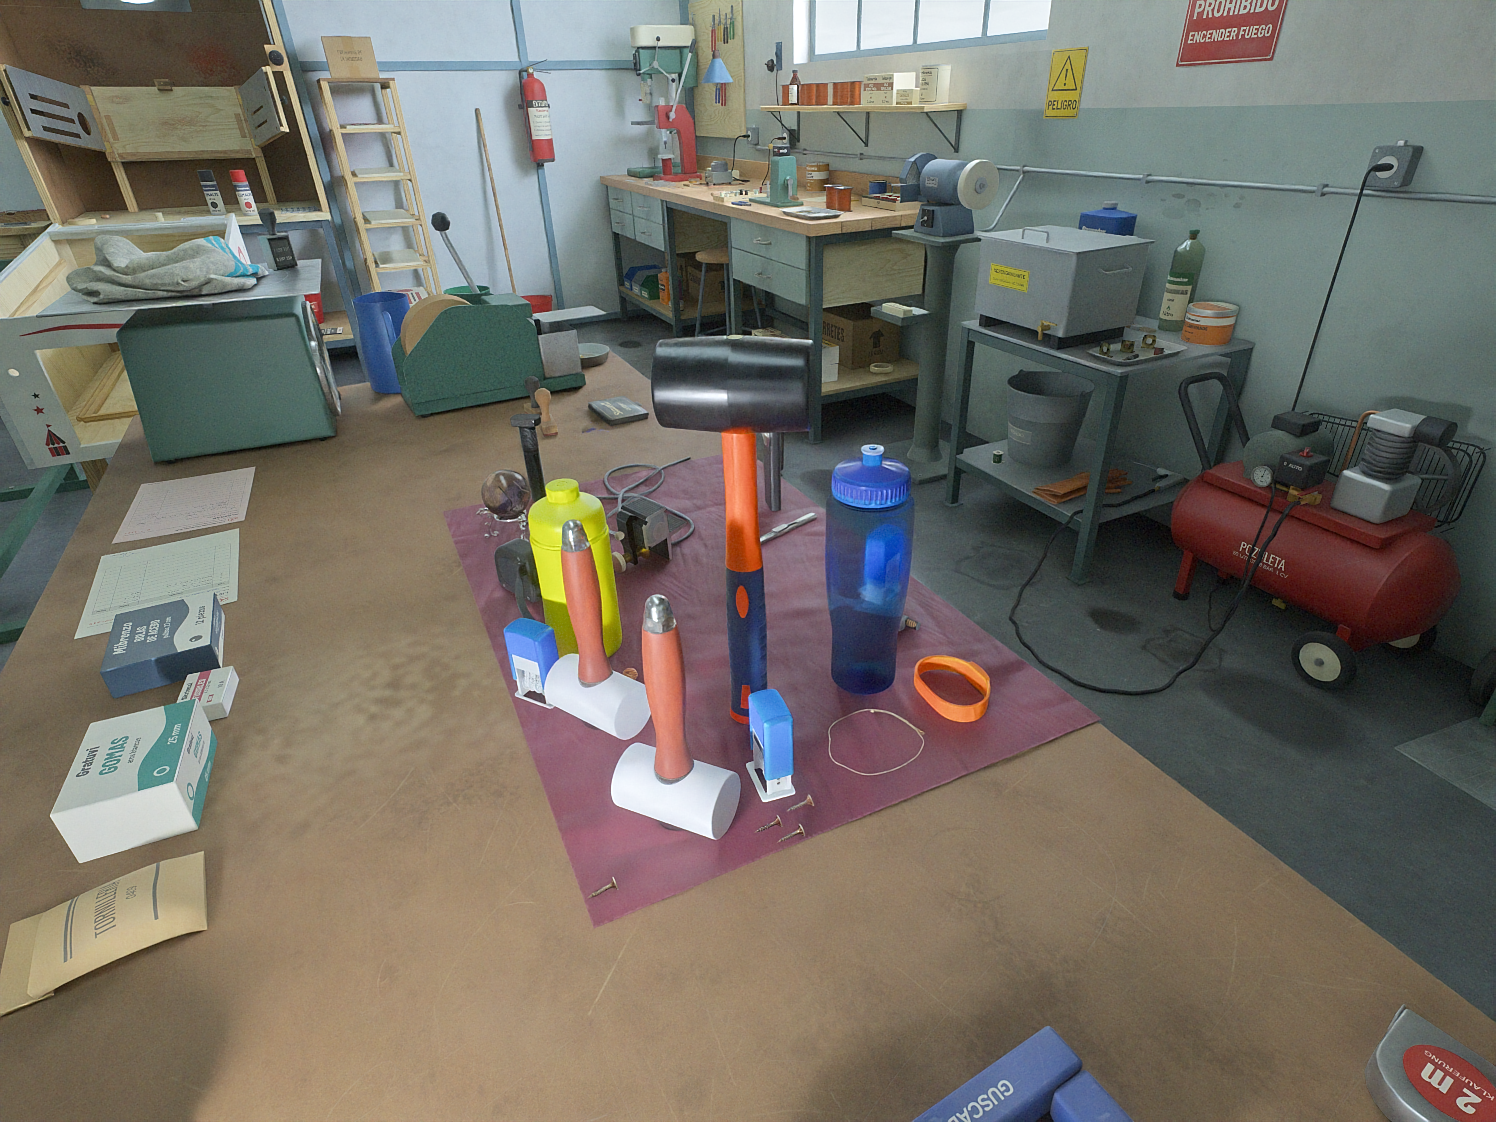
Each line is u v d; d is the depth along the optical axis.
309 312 1.363
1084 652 2.239
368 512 1.148
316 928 0.571
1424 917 1.523
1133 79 2.587
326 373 1.509
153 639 0.830
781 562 0.988
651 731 0.731
